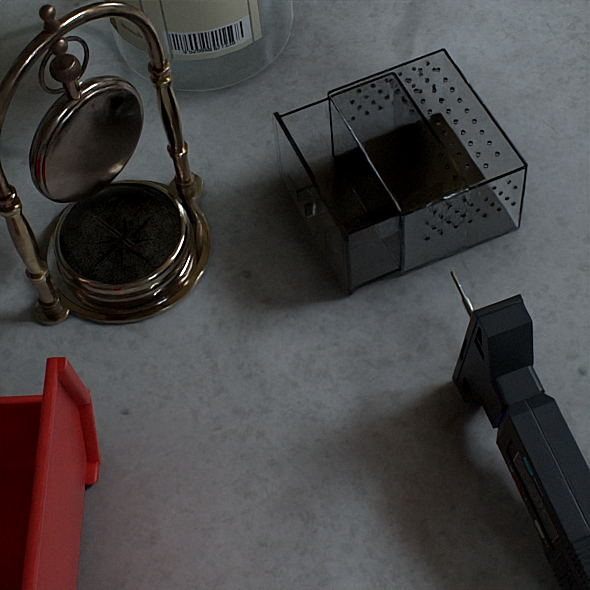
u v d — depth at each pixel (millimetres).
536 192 494
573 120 514
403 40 548
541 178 498
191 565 415
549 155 504
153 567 416
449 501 421
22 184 518
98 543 422
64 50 401
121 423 448
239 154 518
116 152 448
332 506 423
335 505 423
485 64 536
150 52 441
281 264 483
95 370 462
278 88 538
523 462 392
